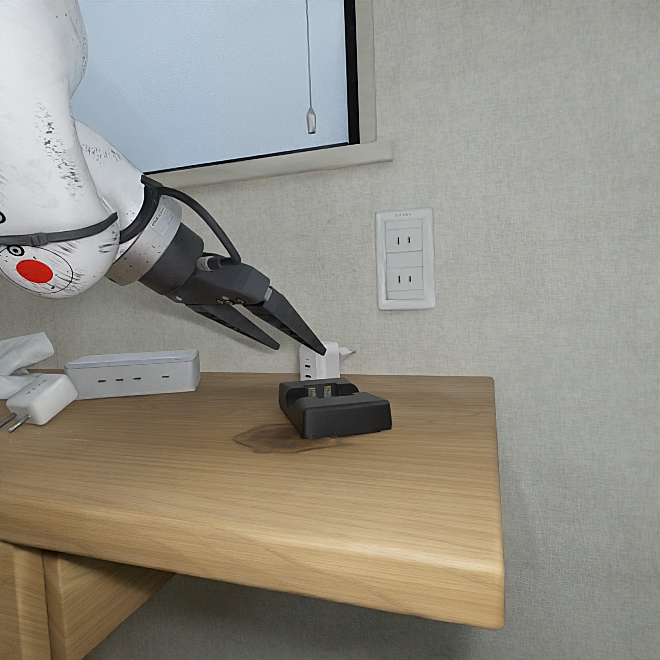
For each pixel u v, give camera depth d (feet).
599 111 1.613
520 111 1.691
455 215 1.792
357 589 0.619
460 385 1.635
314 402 1.115
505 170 1.723
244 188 2.066
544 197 1.689
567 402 1.721
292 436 1.096
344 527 0.659
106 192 0.952
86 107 2.868
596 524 1.724
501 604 0.564
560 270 1.692
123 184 1.012
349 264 1.942
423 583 0.589
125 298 2.323
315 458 0.947
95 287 2.378
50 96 0.709
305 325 1.353
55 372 2.363
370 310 1.930
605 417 1.686
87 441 1.129
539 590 1.808
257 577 0.667
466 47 1.730
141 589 1.146
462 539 0.615
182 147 2.677
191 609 2.353
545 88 1.659
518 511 1.809
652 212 1.588
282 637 2.196
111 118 2.816
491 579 0.561
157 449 1.045
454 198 1.788
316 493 0.777
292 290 2.033
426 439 1.043
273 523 0.679
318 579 0.636
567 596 1.778
